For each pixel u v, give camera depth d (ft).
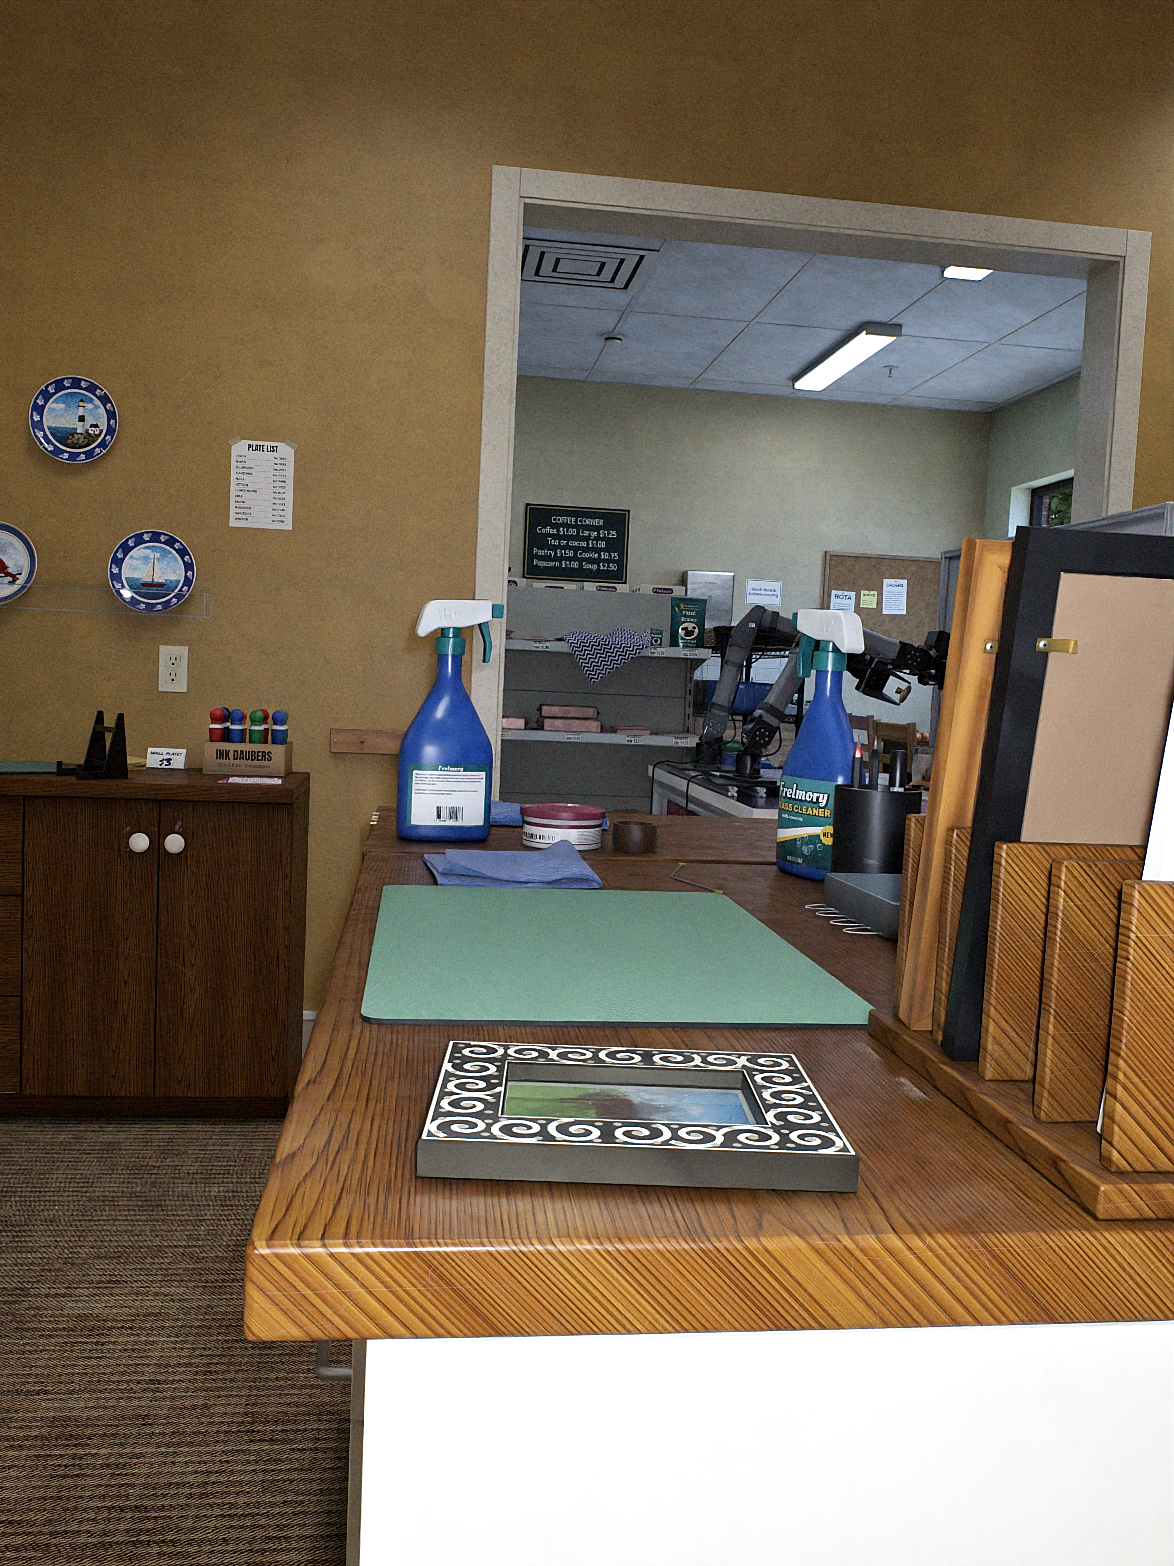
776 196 10.603
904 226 10.761
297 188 10.164
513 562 24.763
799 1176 1.574
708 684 16.741
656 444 24.931
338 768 10.575
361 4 10.111
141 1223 7.638
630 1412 1.452
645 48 10.421
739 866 4.408
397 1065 2.031
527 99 10.335
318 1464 5.412
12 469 10.061
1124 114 10.980
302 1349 6.321
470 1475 1.434
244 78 10.045
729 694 11.628
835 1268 1.470
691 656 16.017
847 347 20.719
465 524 10.547
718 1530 1.478
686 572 24.791
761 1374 1.469
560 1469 1.447
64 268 9.989
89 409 10.057
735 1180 1.572
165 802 9.016
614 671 16.917
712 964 2.818
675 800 11.749
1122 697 1.920
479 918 3.216
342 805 10.604
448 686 4.668
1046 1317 1.510
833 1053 2.211
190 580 10.211
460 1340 1.424
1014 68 10.825
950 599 13.094
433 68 10.222
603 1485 1.455
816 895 3.873
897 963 2.304
